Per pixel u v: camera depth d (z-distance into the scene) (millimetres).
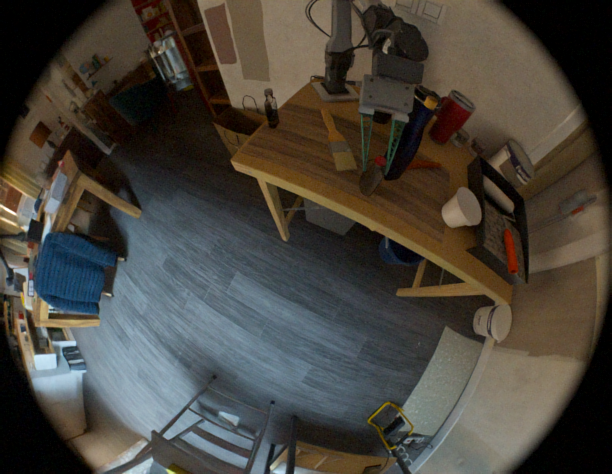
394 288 1053
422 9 141
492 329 721
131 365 873
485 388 606
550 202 504
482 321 844
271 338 988
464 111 279
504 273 295
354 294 1052
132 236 1184
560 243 386
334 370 926
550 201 504
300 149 417
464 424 536
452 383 814
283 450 584
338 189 387
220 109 1235
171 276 1092
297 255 1122
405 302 1025
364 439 746
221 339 982
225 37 441
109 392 733
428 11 136
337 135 413
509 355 574
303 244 1140
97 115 928
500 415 323
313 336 989
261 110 890
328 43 319
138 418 700
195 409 816
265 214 1199
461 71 259
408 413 787
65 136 756
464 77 269
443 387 814
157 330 980
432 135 426
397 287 1054
